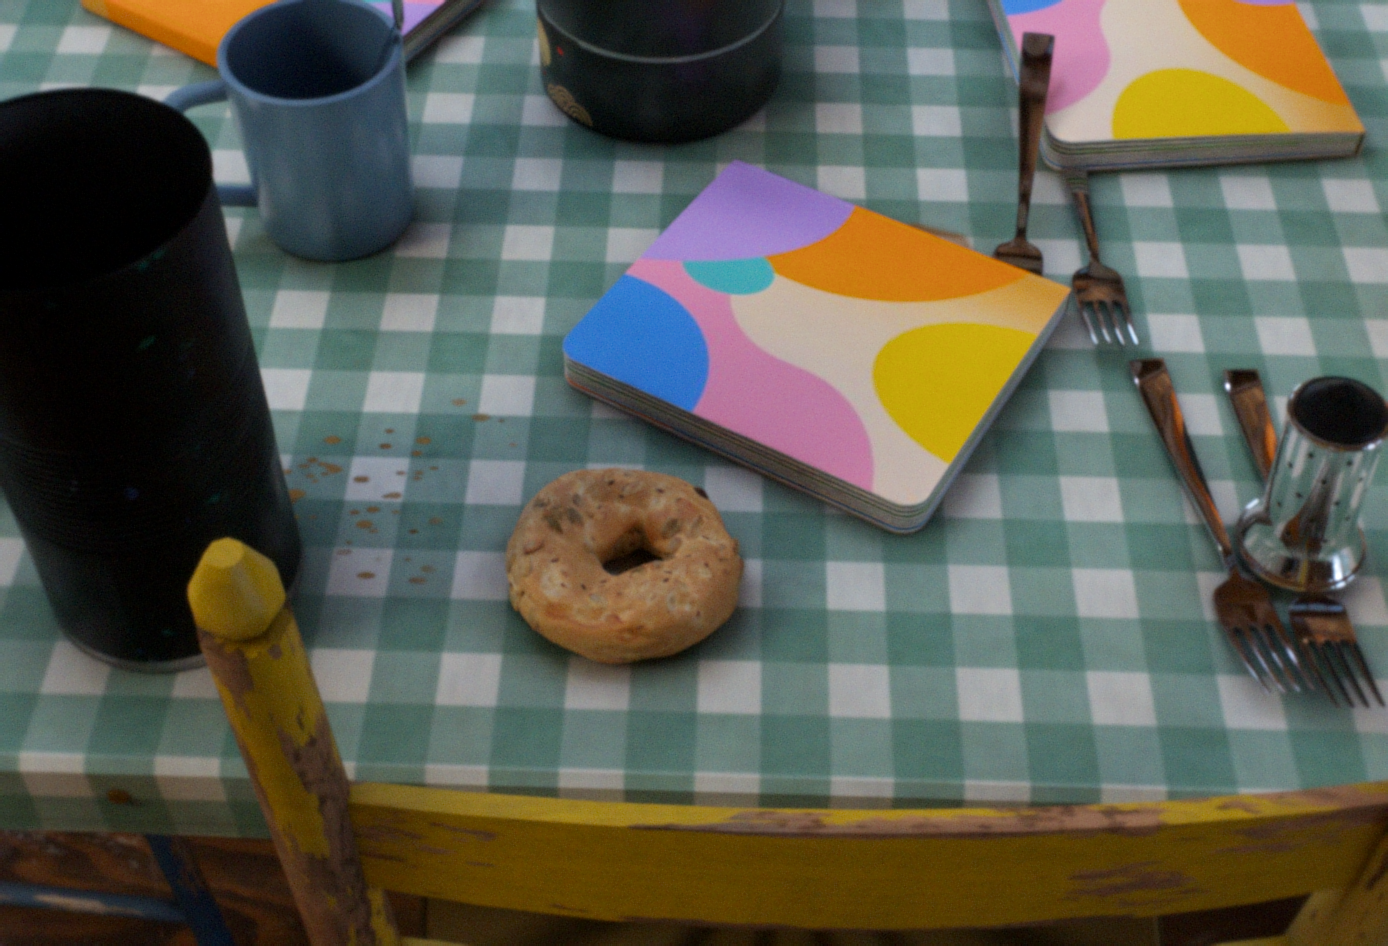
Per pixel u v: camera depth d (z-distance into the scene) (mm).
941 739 687
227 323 619
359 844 583
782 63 965
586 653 698
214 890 1471
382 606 726
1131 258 867
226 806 693
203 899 1250
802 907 583
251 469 665
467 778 677
